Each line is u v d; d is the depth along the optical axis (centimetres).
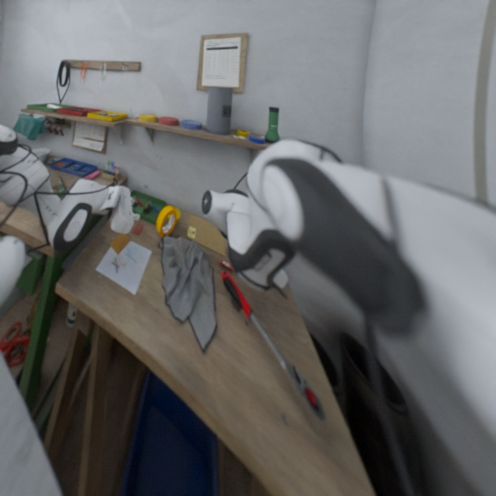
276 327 51.9
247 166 79.8
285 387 43.9
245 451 37.9
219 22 87.6
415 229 14.1
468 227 14.8
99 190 56.6
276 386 43.7
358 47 68.8
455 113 46.1
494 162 41.2
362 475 38.4
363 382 57.9
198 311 52.0
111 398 83.4
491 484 47.2
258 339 49.3
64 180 94.4
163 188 94.4
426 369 54.2
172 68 96.0
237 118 82.2
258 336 49.7
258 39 80.7
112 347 91.0
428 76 51.0
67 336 85.7
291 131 74.5
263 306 55.5
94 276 57.9
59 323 89.3
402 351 59.0
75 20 125.7
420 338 13.2
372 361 20.2
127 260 62.6
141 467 73.4
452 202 16.5
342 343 63.0
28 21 143.7
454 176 46.0
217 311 52.7
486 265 13.3
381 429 56.2
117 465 61.4
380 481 57.1
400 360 59.8
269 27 79.4
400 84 56.8
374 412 56.7
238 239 41.1
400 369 60.2
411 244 13.5
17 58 146.6
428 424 55.7
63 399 57.8
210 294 54.5
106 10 115.7
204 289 54.6
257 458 37.3
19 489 33.9
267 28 79.6
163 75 97.9
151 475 72.6
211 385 42.3
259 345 48.4
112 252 64.9
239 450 38.2
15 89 145.6
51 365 79.3
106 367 57.5
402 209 15.1
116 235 71.4
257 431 39.2
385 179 17.5
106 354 57.2
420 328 12.9
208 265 62.0
